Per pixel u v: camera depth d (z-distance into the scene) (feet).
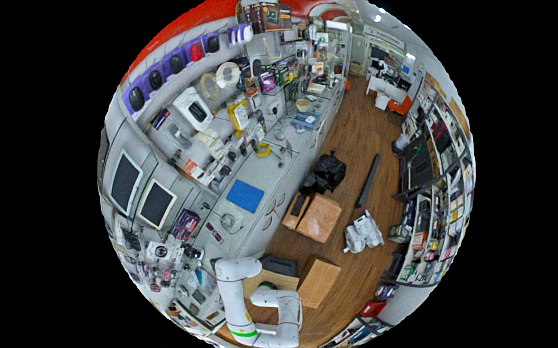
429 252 1.868
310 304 2.872
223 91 2.097
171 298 1.399
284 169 3.450
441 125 2.590
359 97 10.462
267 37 2.036
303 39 3.103
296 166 4.033
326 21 3.114
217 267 1.142
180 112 1.433
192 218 2.005
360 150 7.376
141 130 0.895
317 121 4.267
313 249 5.097
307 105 4.475
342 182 6.502
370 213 5.546
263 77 2.477
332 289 3.996
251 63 1.835
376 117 8.909
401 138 6.085
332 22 3.042
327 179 5.912
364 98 10.399
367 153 7.235
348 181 6.495
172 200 1.582
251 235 2.803
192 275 2.064
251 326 0.721
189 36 0.681
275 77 2.752
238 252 2.518
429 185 3.402
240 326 0.641
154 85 0.642
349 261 4.589
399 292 2.257
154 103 0.969
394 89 8.227
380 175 6.455
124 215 0.684
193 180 2.234
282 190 3.677
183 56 0.835
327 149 7.565
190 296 1.676
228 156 2.855
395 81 9.007
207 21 0.630
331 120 7.613
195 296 1.698
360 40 10.581
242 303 0.976
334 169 5.838
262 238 3.860
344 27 3.051
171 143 1.580
